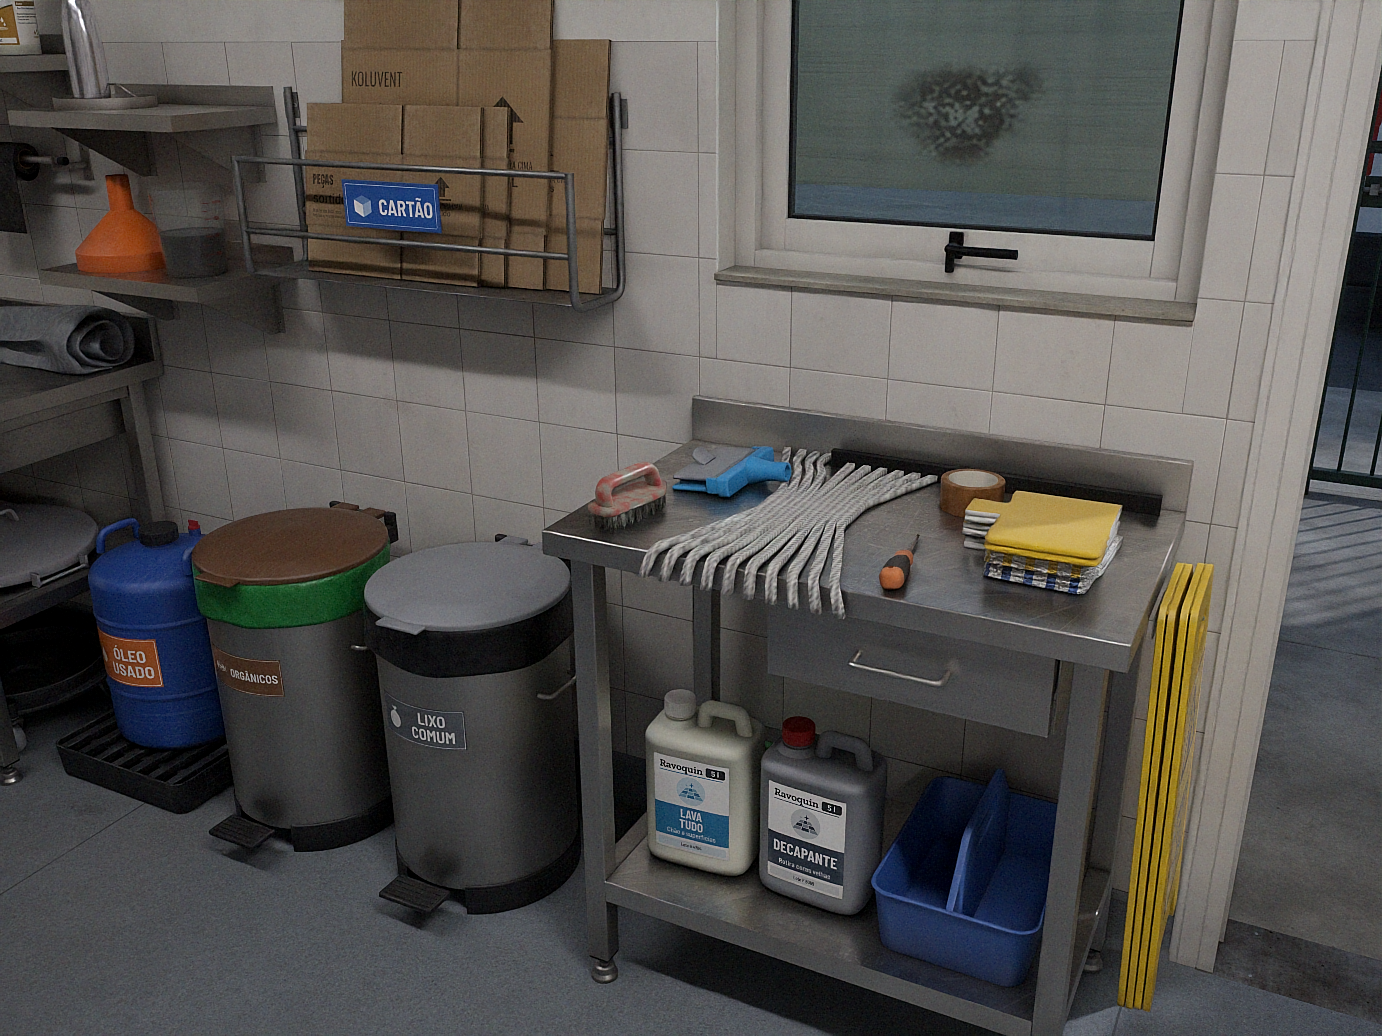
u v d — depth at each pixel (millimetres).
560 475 2548
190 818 2702
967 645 1682
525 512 2622
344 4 2395
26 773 2871
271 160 2393
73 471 3271
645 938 2336
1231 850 2146
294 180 2593
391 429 2717
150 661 2707
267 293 2720
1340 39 1693
